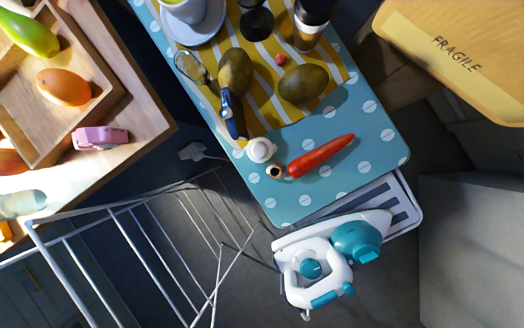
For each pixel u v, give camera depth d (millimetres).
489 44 186
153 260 1469
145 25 383
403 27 229
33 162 386
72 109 385
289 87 297
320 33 277
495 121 255
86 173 404
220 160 1302
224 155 1294
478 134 953
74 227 1542
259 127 370
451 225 938
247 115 372
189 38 361
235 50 302
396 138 339
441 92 985
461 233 890
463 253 889
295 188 375
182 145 603
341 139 328
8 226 447
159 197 1401
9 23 307
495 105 232
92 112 354
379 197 374
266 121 367
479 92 232
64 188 416
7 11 309
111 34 367
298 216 380
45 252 289
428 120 1095
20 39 318
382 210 353
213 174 1321
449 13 187
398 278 1218
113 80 352
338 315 1303
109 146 355
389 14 228
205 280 1422
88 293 1341
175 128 386
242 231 1336
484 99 235
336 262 291
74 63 373
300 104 355
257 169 381
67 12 369
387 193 371
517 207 672
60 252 1334
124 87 369
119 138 352
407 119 1110
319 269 324
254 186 386
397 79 348
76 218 1530
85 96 348
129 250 1490
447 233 965
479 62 205
